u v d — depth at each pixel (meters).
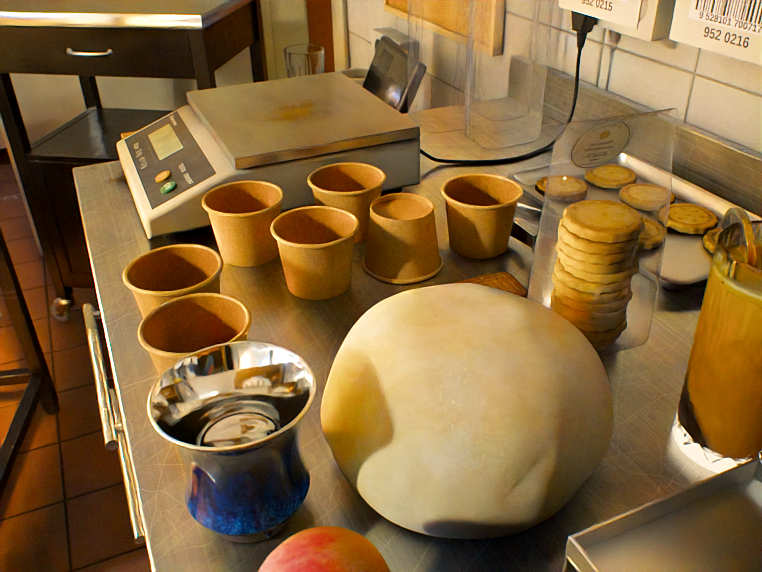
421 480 0.363
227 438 0.415
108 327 0.572
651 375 0.509
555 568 0.376
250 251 0.639
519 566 0.378
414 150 0.750
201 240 0.695
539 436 0.364
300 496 0.387
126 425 0.475
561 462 0.369
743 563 0.319
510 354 0.388
